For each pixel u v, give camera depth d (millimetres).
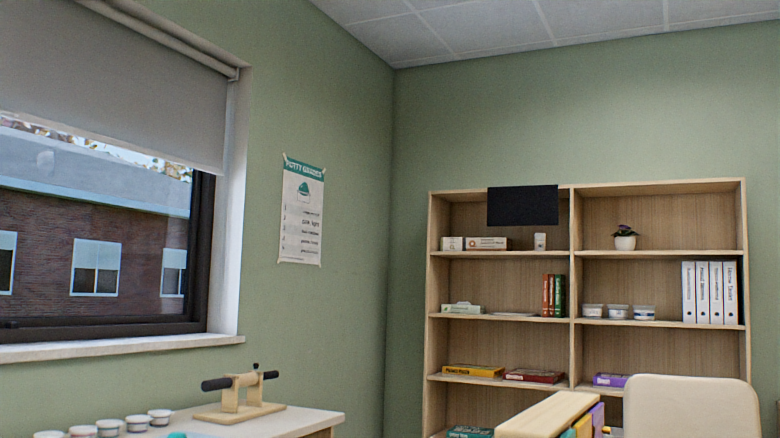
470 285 3606
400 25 3349
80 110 1988
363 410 3518
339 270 3306
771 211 2979
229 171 2644
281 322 2813
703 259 3081
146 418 1844
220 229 2627
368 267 3616
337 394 3256
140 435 1800
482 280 3578
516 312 3435
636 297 3200
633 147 3307
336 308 3268
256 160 2672
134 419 1822
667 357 3099
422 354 3695
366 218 3607
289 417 2151
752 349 2944
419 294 3750
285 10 2892
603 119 3395
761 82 3065
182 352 2242
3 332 1789
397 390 3737
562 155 3471
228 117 2684
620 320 3006
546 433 960
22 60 1803
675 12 3060
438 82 3867
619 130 3350
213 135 2578
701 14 3066
